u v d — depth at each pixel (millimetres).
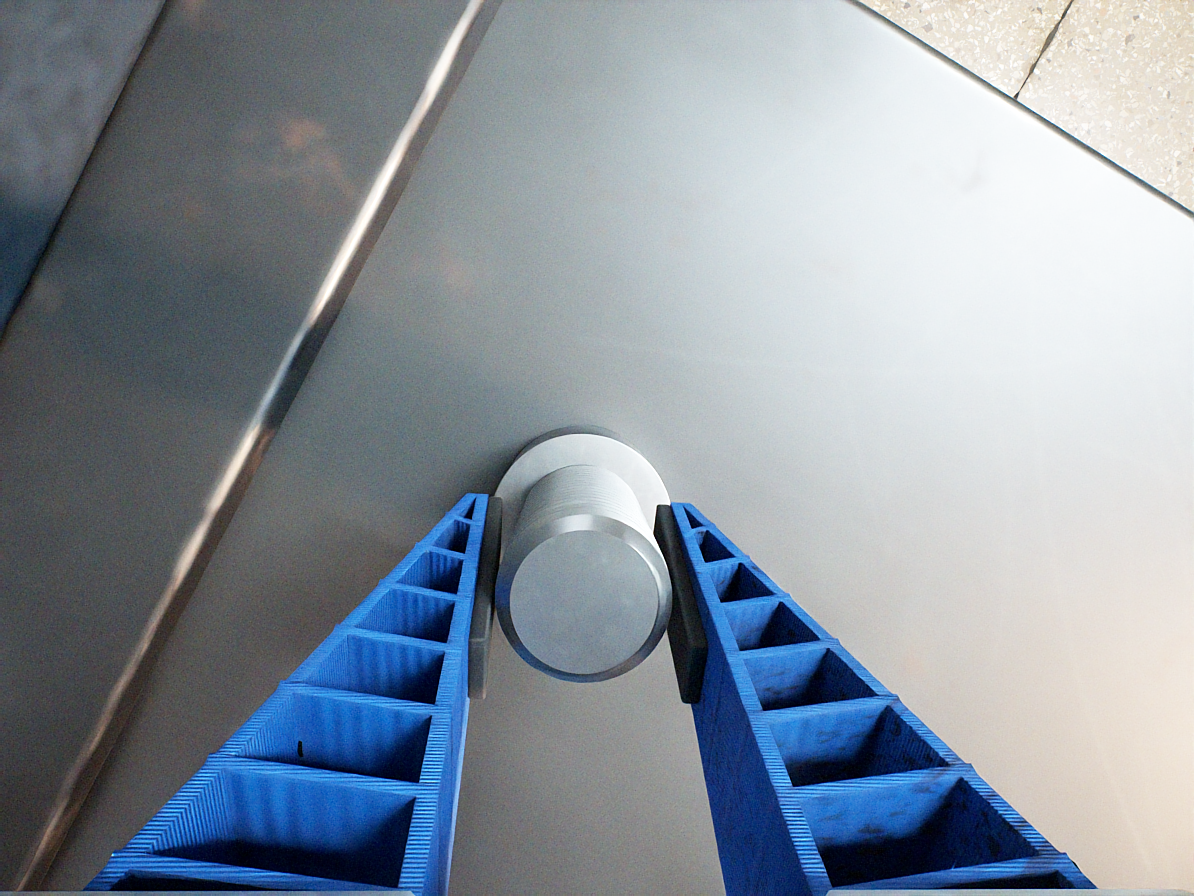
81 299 134
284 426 150
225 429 138
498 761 159
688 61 146
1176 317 154
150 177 133
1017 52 925
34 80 109
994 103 149
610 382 151
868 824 67
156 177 133
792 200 149
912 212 150
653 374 152
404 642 79
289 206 134
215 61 131
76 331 135
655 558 90
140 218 133
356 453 151
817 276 151
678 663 95
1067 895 53
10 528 138
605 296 150
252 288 135
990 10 918
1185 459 158
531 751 159
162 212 133
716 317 151
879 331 152
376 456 151
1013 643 160
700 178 148
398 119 133
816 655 84
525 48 144
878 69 147
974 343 153
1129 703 163
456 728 75
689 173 148
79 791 149
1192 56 933
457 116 145
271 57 131
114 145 132
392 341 149
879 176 149
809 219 150
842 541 157
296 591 154
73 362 136
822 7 145
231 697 155
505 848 161
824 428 154
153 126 132
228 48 131
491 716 158
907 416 154
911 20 916
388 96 133
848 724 75
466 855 161
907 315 152
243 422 138
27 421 136
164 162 133
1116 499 158
